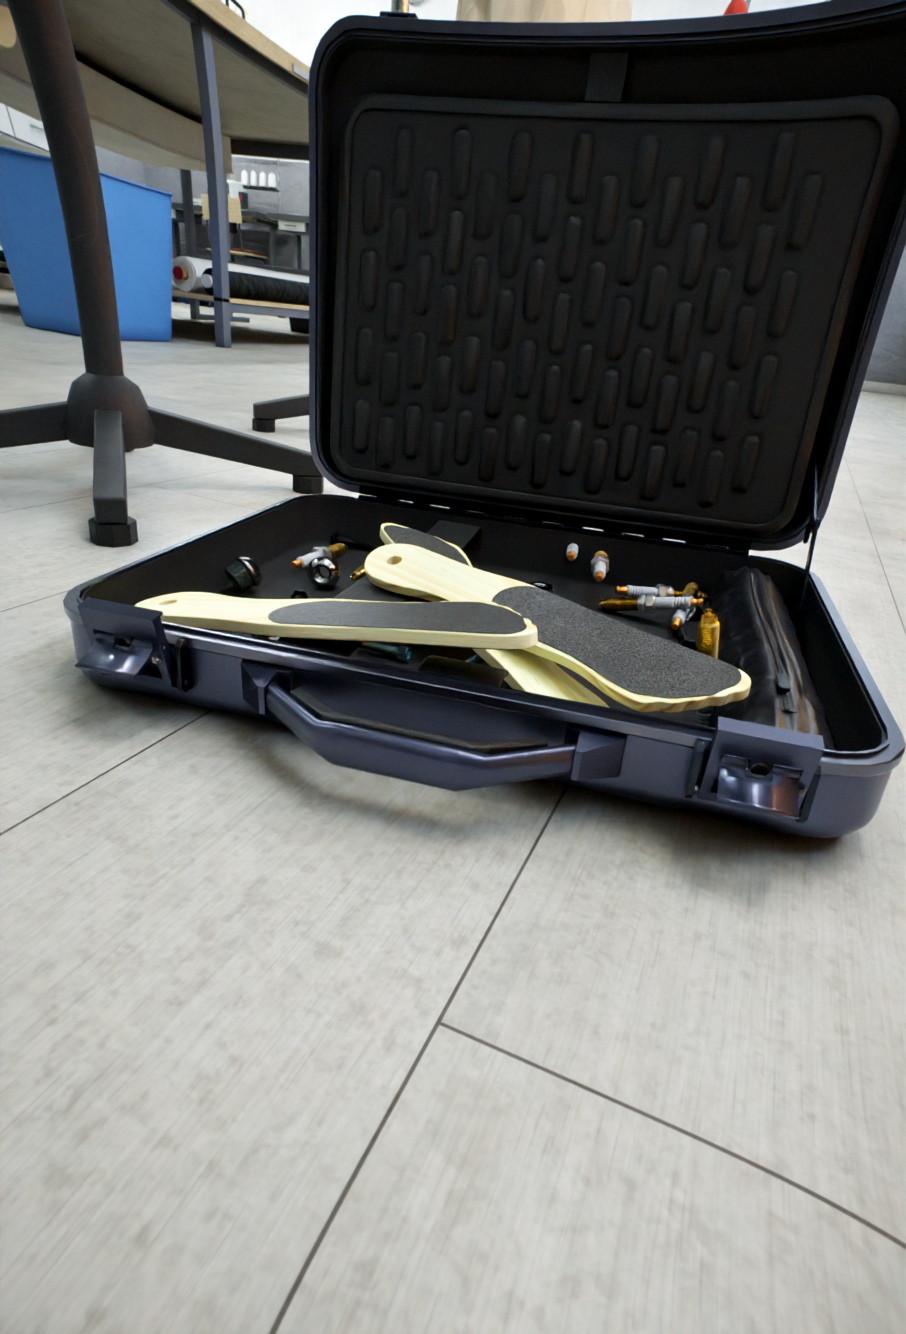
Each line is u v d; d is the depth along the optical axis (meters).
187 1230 0.181
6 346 1.881
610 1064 0.232
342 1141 0.202
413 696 0.351
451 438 0.615
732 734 0.299
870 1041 0.251
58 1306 0.171
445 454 0.620
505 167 0.548
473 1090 0.219
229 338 2.724
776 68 0.504
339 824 0.322
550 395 0.584
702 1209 0.197
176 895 0.276
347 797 0.340
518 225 0.555
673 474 0.582
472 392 0.601
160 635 0.356
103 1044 0.220
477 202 0.559
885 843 0.354
